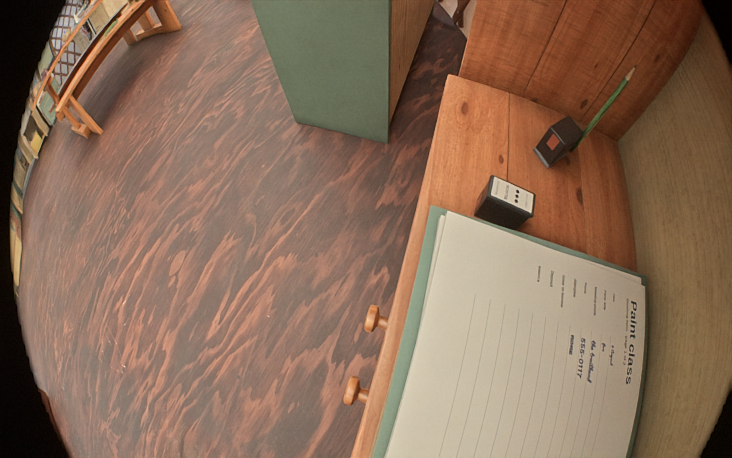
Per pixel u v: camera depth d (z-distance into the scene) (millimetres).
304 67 670
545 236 261
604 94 271
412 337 202
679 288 159
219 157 874
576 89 290
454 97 340
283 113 943
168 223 774
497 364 188
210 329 643
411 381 186
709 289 109
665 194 203
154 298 671
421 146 865
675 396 116
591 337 190
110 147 970
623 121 284
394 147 865
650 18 144
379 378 214
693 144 149
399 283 247
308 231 754
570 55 255
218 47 1198
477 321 202
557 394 174
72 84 653
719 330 78
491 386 182
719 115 89
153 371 581
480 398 179
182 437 513
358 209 779
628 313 194
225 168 853
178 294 679
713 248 112
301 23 542
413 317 208
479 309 205
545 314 201
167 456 478
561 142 256
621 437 147
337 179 820
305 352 627
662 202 208
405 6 586
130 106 1090
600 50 225
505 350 192
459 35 1141
